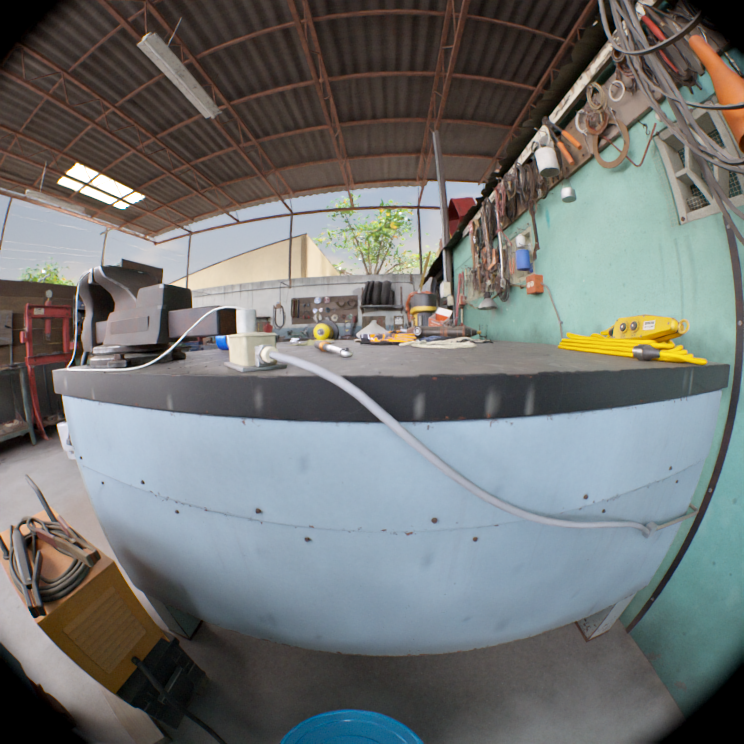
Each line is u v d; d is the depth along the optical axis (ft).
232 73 6.539
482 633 1.207
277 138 12.025
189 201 16.693
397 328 19.451
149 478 1.168
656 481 1.042
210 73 6.072
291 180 17.130
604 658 0.958
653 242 1.673
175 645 0.981
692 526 0.994
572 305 3.343
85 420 1.174
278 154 13.652
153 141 8.674
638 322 1.517
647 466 1.013
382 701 1.178
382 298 17.566
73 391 1.144
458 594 1.164
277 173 15.291
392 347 3.105
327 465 1.086
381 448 1.066
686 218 1.176
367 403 0.957
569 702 0.659
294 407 1.051
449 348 2.722
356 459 1.077
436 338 4.163
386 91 9.235
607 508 1.072
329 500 1.104
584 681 0.815
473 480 1.062
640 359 1.331
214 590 1.272
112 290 1.437
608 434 1.010
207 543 1.214
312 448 1.082
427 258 15.699
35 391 4.939
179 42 3.637
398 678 1.447
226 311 1.567
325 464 1.086
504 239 5.533
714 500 0.853
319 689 1.289
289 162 14.783
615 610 1.226
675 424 0.978
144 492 1.212
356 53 6.716
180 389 1.076
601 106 1.477
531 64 6.046
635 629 1.031
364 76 7.941
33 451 3.918
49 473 3.404
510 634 1.206
